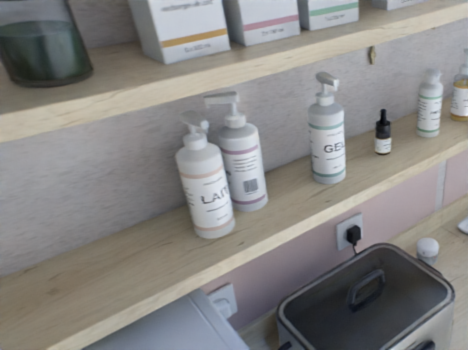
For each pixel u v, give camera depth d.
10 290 0.707
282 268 1.119
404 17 0.796
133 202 0.813
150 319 0.776
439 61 1.191
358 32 0.732
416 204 1.387
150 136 0.785
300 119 0.973
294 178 0.941
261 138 0.929
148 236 0.798
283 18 0.701
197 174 0.716
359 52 1.005
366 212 1.245
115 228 0.812
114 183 0.779
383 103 1.118
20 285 0.714
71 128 0.708
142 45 0.644
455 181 1.478
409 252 1.401
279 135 0.954
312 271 1.197
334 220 1.173
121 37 0.701
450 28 1.167
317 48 0.693
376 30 0.754
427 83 1.021
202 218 0.761
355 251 1.239
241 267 1.032
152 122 0.778
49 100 0.517
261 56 0.640
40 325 0.648
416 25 0.808
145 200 0.825
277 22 0.697
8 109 0.497
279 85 0.906
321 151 0.877
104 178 0.766
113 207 0.795
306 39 0.704
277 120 0.936
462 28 1.197
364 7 0.870
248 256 0.770
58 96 0.526
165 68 0.603
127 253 0.763
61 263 0.750
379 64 1.058
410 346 0.954
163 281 0.705
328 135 0.858
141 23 0.617
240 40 0.686
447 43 1.183
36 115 0.503
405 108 1.179
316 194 0.889
